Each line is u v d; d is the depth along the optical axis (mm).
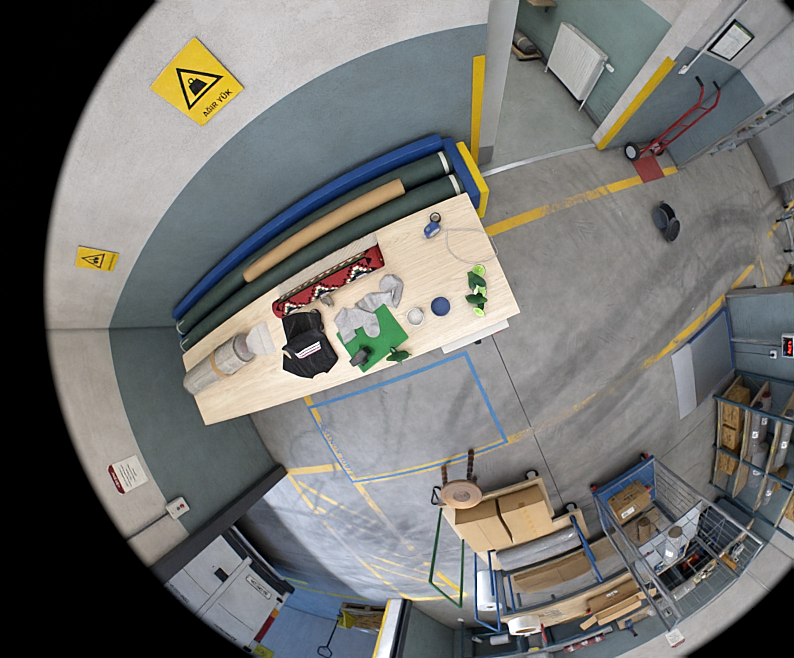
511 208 1834
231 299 977
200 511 541
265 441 1668
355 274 919
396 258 995
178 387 973
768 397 1099
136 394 518
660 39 721
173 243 597
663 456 1702
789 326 959
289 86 448
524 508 1300
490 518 1292
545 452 1714
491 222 1825
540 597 1521
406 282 990
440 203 1012
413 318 979
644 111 1286
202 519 507
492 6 510
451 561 1600
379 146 974
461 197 1015
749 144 1996
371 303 969
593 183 1861
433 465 1696
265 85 389
